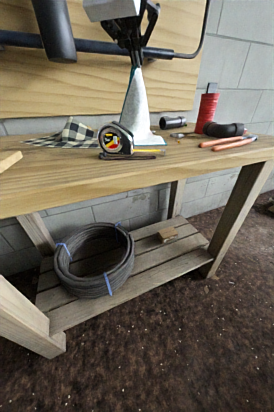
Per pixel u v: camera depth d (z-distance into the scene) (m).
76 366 0.637
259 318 0.770
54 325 0.580
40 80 0.538
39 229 0.757
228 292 0.875
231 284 0.913
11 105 0.543
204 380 0.602
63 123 0.648
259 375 0.611
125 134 0.318
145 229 1.005
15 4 0.435
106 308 0.627
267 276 0.951
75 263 0.801
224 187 1.404
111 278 0.599
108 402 0.561
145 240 0.927
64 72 0.551
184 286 0.906
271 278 0.940
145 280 0.721
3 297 0.379
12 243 0.858
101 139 0.325
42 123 0.620
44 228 0.807
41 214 0.832
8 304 0.390
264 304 0.822
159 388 0.587
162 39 0.613
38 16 0.401
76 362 0.647
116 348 0.682
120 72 0.617
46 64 0.523
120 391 0.581
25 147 0.431
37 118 0.605
